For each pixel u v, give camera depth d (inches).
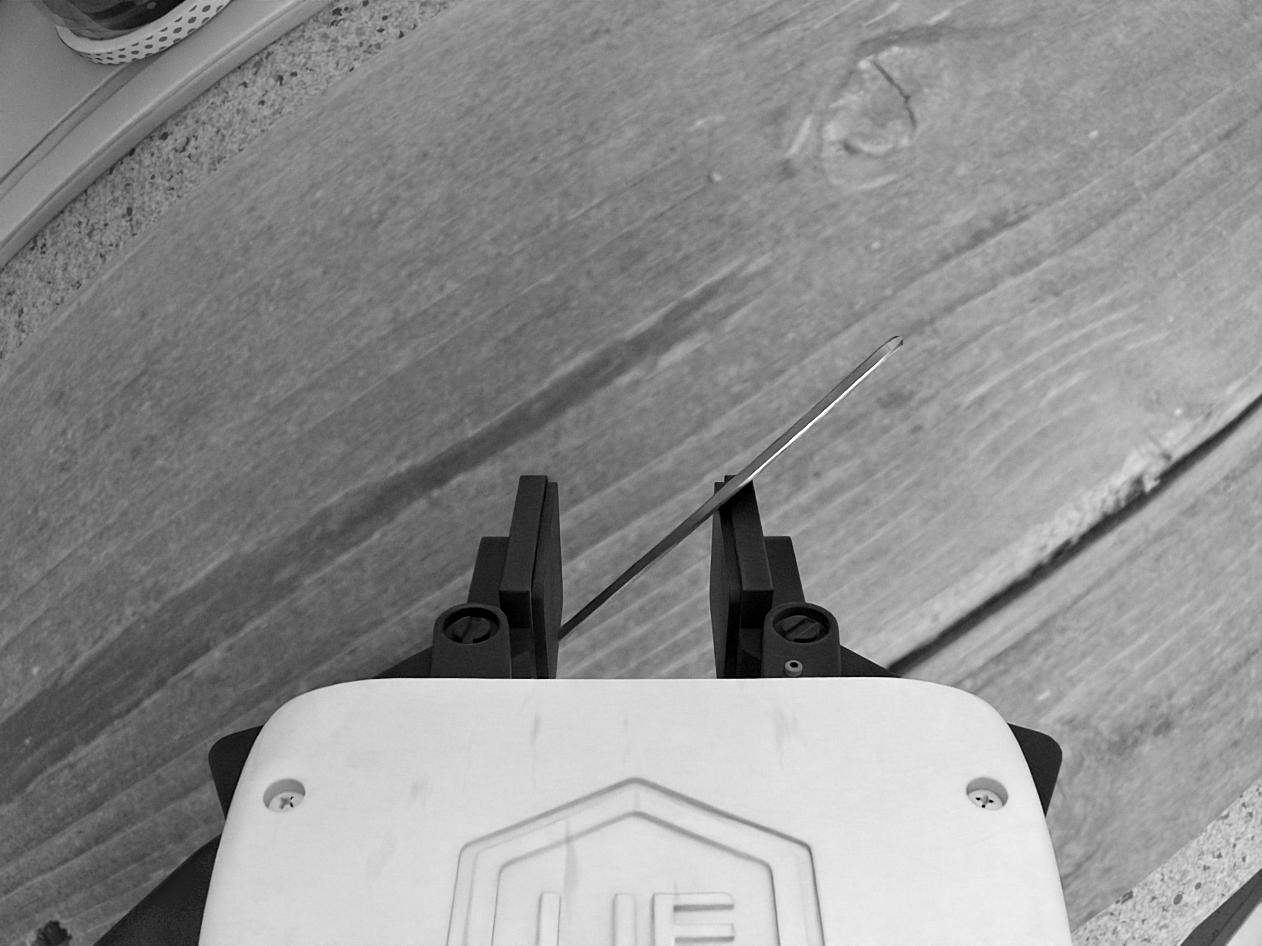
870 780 4.35
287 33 10.08
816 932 3.64
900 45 9.25
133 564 9.75
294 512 9.57
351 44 9.96
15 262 10.33
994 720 4.72
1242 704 8.35
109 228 10.16
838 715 4.73
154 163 10.15
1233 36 8.81
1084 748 8.55
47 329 10.12
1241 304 8.65
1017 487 8.82
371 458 9.51
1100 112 8.96
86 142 9.69
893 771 4.40
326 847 4.00
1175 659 8.50
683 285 9.30
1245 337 8.63
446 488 9.41
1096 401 8.79
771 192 9.28
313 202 9.80
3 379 10.16
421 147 9.71
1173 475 8.64
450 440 9.44
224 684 9.53
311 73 9.99
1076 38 9.04
